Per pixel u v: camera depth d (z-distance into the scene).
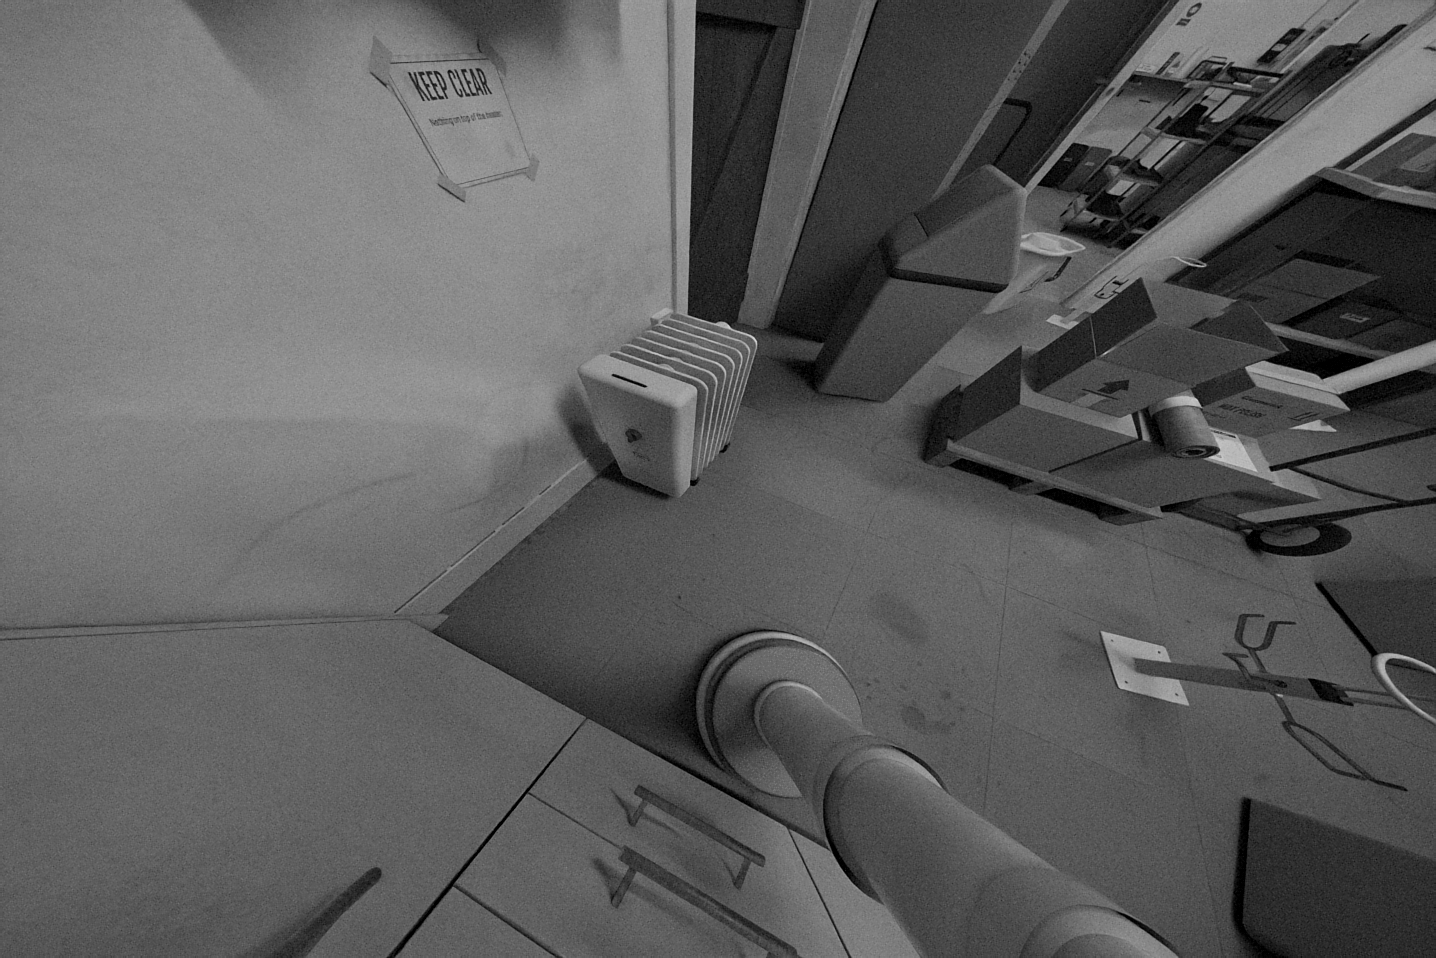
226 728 0.298
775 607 0.933
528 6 0.348
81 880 0.180
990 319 2.109
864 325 1.132
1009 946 0.180
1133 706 0.869
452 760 0.381
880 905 0.479
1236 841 0.730
